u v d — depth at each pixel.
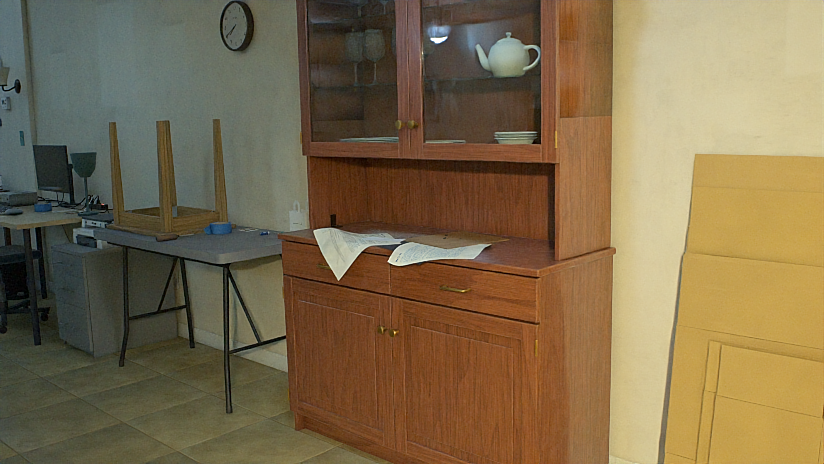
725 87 2.333
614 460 2.752
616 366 2.711
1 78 5.802
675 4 2.405
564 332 2.454
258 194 4.014
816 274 2.148
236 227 4.046
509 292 2.388
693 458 2.384
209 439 3.201
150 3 4.515
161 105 4.565
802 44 2.167
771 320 2.231
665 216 2.519
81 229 4.533
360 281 2.845
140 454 3.058
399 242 2.832
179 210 4.280
